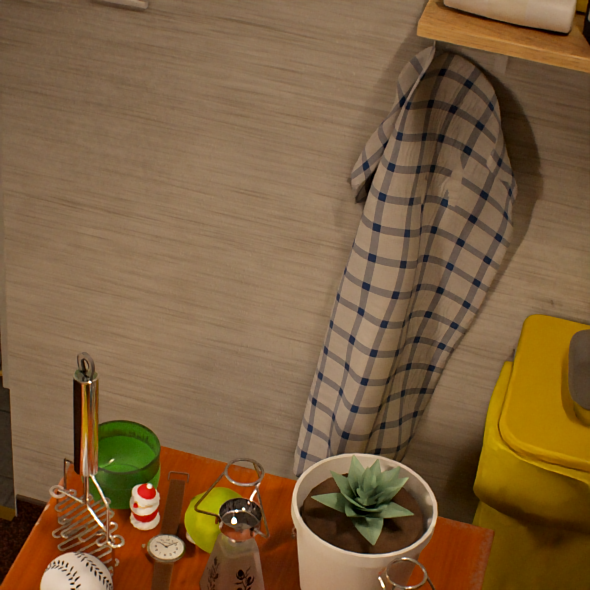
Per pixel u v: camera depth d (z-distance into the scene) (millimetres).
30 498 2561
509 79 1862
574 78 1837
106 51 1999
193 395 2319
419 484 1448
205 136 2036
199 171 2072
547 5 1647
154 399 2346
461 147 1937
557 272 2009
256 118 1997
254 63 1949
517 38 1657
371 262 1965
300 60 1928
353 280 2000
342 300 2035
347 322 2040
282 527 1545
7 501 2631
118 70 2011
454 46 1857
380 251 1953
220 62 1962
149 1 1936
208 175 2072
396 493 1408
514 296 2051
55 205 2175
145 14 1949
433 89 1868
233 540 1401
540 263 2008
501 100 1883
